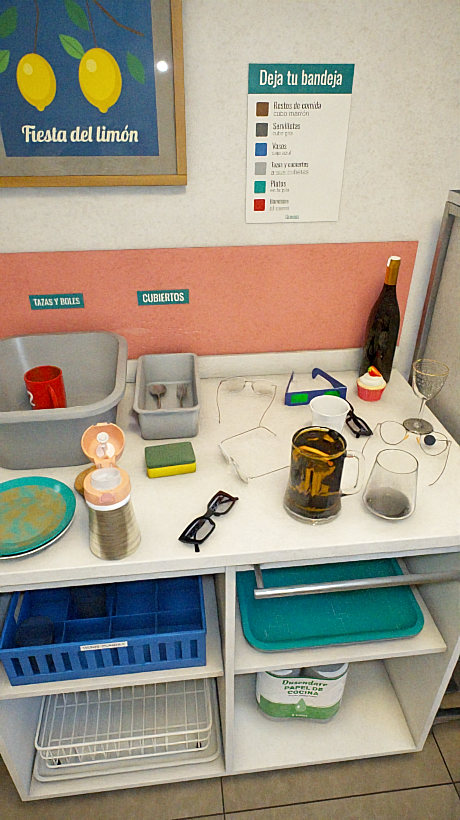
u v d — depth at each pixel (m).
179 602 1.243
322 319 1.312
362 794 1.351
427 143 1.127
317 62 1.026
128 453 1.083
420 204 1.194
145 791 1.356
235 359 1.331
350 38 1.011
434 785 1.369
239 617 1.216
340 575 1.306
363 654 1.138
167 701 1.446
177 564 0.855
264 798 1.343
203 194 1.131
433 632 1.184
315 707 1.356
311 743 1.360
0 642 1.030
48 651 1.026
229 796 1.346
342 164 1.128
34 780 1.288
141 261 1.185
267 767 1.314
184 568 0.862
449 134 1.122
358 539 0.883
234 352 1.333
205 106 1.044
